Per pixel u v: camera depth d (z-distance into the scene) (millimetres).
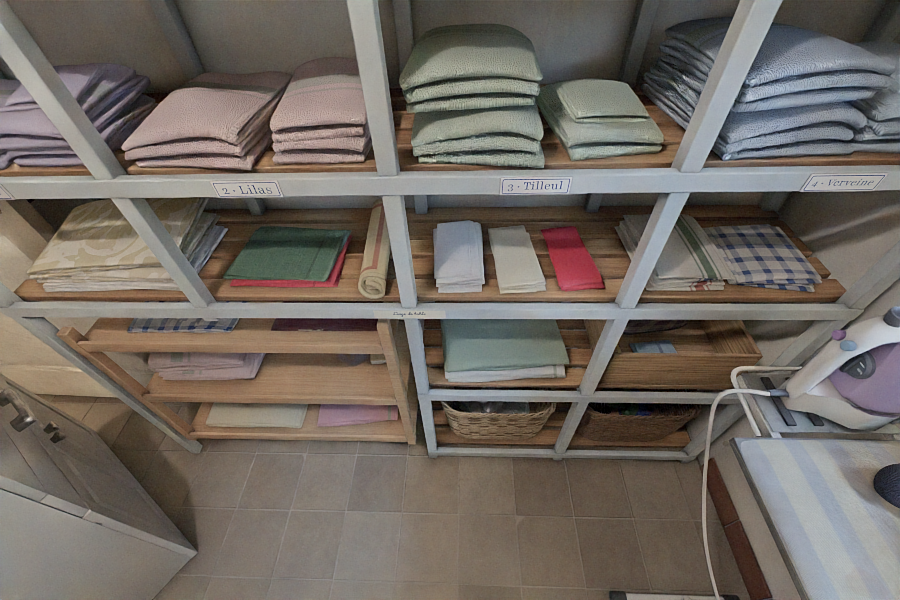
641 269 759
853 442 645
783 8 765
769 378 733
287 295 901
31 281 961
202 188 650
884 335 538
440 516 1375
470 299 887
